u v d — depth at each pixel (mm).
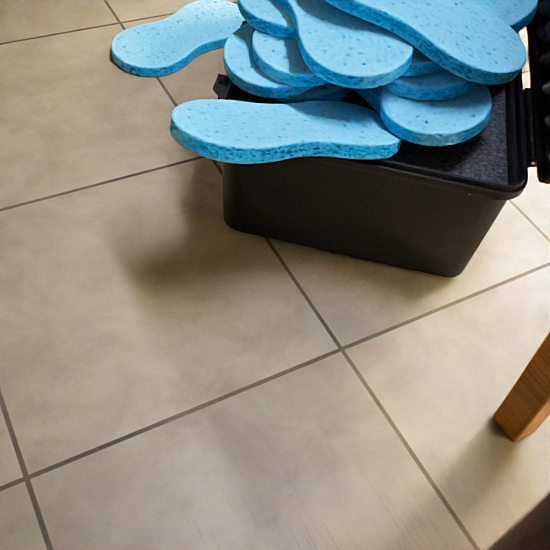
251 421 610
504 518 579
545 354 549
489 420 637
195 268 714
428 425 627
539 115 673
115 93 882
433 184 623
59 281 685
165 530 543
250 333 670
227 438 598
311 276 724
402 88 635
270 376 642
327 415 622
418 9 619
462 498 586
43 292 674
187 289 695
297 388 637
